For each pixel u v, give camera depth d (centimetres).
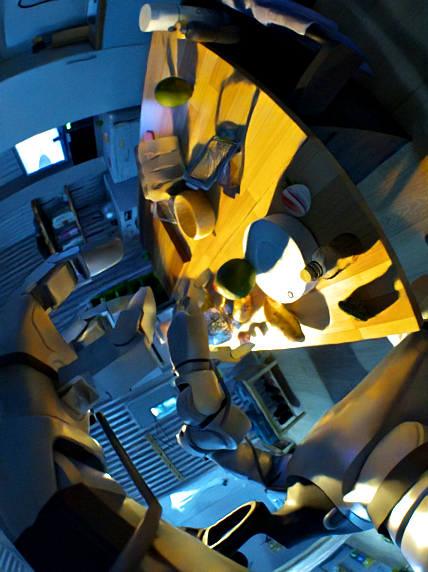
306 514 15.3
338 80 21.8
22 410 7.1
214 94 33.7
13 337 8.8
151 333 14.5
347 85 51.4
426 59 32.9
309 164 27.2
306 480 18.0
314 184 28.2
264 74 31.9
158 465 219.1
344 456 15.4
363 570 191.6
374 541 196.2
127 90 113.5
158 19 22.3
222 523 19.5
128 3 50.7
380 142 52.5
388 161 78.4
